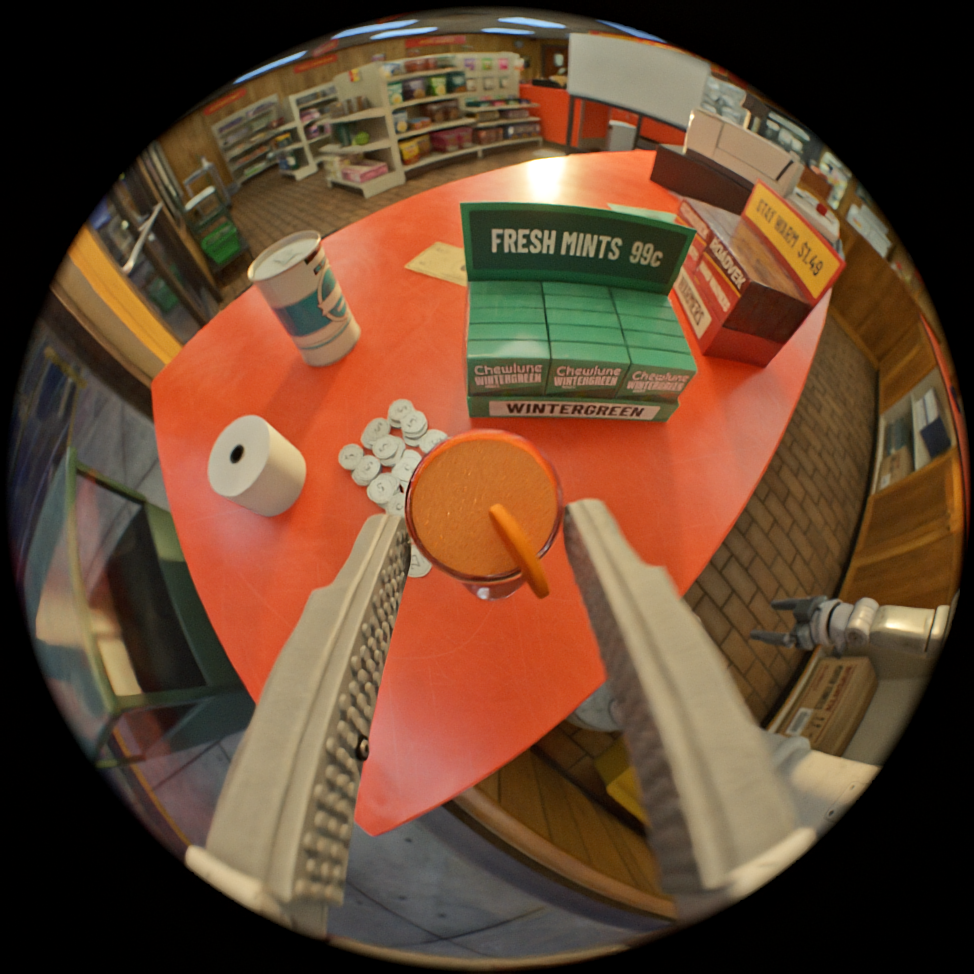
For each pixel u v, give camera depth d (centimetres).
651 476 26.2
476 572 9.1
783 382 29.5
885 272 81.5
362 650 5.6
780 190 26.7
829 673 70.1
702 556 23.9
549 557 24.4
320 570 24.5
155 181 89.9
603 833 54.7
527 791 54.5
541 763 80.3
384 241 38.2
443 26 143.7
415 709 21.1
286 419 29.1
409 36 181.7
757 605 104.3
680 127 121.4
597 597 6.7
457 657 22.3
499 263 22.8
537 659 22.1
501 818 39.2
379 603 6.9
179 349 56.3
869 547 85.4
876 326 124.0
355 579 6.9
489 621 23.1
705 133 28.2
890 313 100.7
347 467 26.1
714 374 29.5
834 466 121.7
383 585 7.5
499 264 22.9
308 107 186.0
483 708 21.1
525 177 45.4
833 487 118.0
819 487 118.5
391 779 19.1
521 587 23.8
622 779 86.4
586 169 48.1
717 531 24.5
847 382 141.6
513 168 47.4
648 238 18.9
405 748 20.0
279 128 176.6
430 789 18.8
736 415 28.0
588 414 27.2
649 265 21.4
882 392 122.5
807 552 109.0
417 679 21.8
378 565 7.5
